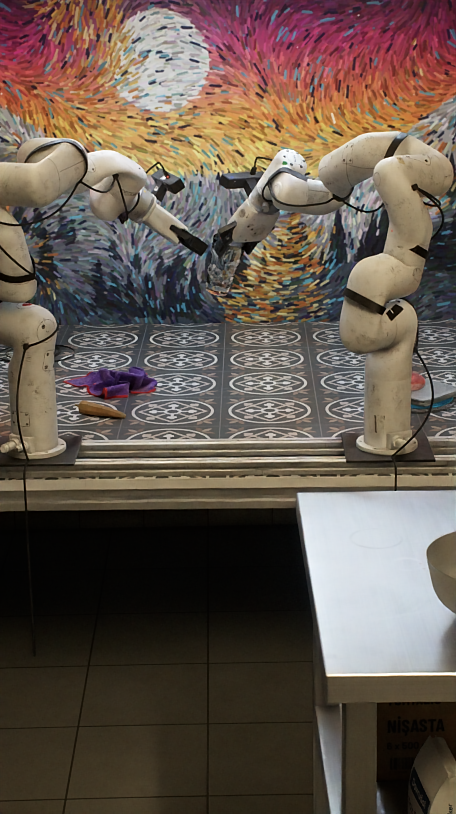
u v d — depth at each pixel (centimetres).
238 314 424.4
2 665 374.7
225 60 403.4
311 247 418.2
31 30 402.1
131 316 425.2
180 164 411.9
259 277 421.0
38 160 293.8
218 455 313.7
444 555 196.4
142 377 358.4
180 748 334.5
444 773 190.7
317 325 420.6
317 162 411.1
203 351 395.7
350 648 184.1
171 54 403.2
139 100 407.0
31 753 333.9
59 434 330.0
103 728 343.6
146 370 378.9
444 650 183.3
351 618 192.2
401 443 298.9
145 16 400.4
